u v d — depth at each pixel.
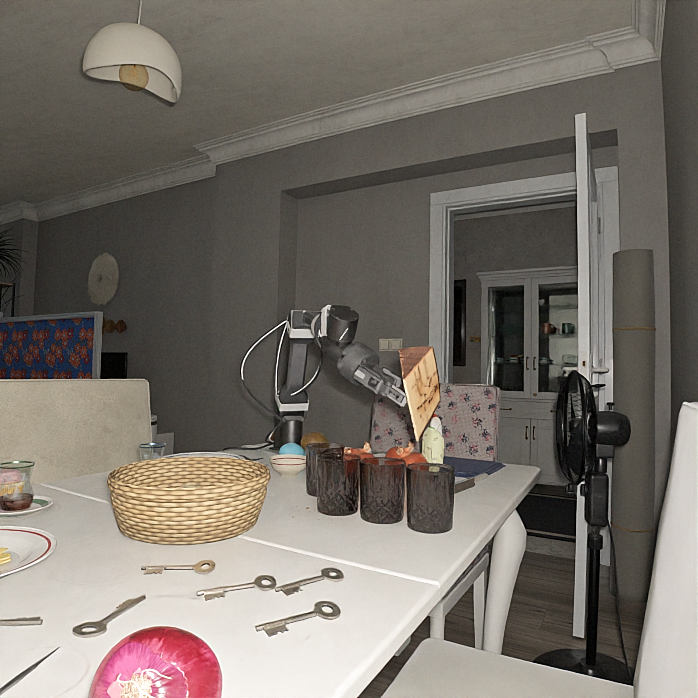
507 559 1.244
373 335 3.287
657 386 2.283
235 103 3.122
